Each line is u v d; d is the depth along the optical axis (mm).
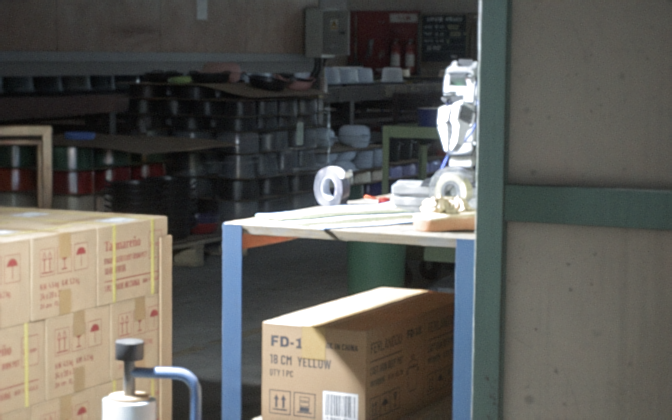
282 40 13981
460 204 2948
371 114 17853
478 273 2738
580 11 2638
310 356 3090
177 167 10623
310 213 3151
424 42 22994
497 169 2706
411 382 3234
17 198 9333
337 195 3297
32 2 10862
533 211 2688
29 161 9354
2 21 10592
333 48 14182
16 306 3943
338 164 11860
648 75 2599
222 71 11099
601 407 2683
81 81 12980
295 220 3070
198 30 12753
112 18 11700
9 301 3917
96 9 11518
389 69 18382
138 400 3205
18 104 11379
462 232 2916
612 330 2663
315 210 3187
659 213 2596
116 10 11739
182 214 9349
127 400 3199
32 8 10865
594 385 2685
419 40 23045
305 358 3095
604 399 2680
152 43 12182
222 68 11101
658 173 2606
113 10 11705
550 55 2667
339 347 3062
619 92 2622
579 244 2674
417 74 23105
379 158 12405
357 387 3053
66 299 4122
